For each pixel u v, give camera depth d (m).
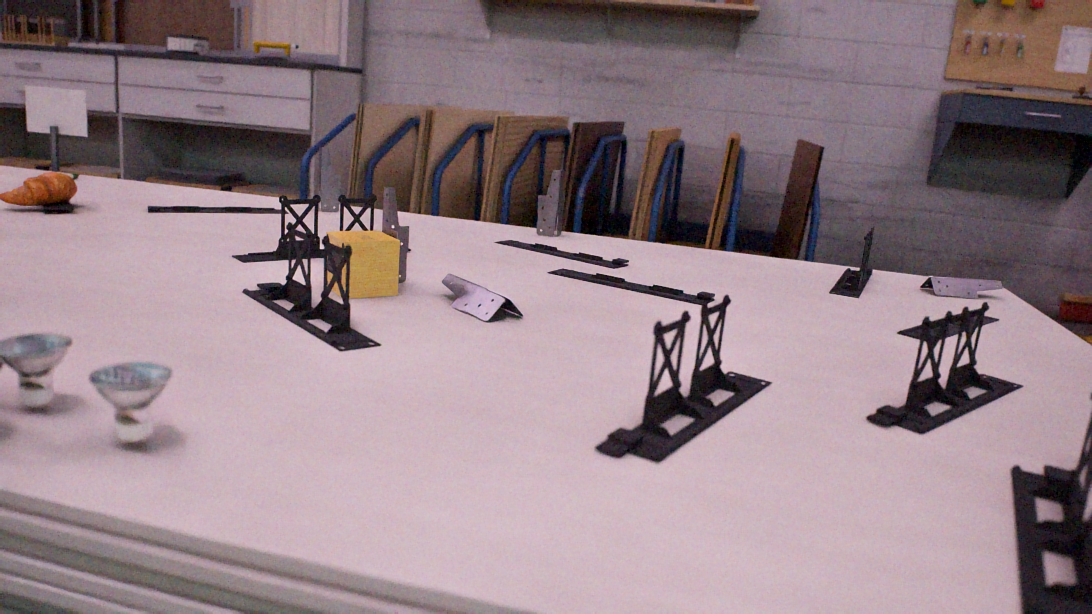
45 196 1.323
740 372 0.810
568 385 0.730
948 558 0.484
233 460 0.530
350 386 0.680
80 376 0.647
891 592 0.444
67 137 5.129
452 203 3.690
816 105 4.123
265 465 0.528
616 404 0.694
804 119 4.151
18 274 0.933
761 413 0.702
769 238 4.263
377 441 0.580
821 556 0.476
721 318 0.739
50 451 0.517
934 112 4.005
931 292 1.311
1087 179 3.911
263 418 0.600
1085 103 3.460
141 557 0.445
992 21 3.844
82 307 0.829
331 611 0.422
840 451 0.634
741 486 0.559
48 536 0.458
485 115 3.892
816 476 0.585
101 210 1.389
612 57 4.299
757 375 0.805
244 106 4.225
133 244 1.145
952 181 4.055
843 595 0.437
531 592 0.417
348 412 0.626
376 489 0.510
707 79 4.215
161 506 0.465
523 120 3.426
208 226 1.327
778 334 0.967
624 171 4.303
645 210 3.151
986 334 1.059
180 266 1.040
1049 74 3.837
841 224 4.223
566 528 0.484
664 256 1.416
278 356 0.737
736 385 0.748
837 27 4.020
